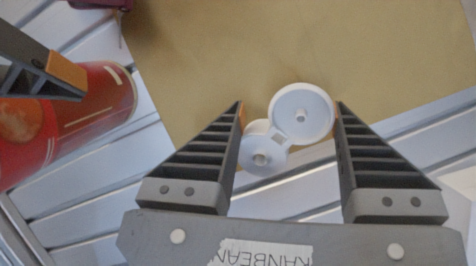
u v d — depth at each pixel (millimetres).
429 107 213
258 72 217
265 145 158
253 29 206
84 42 220
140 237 92
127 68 235
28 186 279
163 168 125
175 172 126
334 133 145
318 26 201
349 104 219
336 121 139
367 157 121
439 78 203
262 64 215
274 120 152
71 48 234
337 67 210
